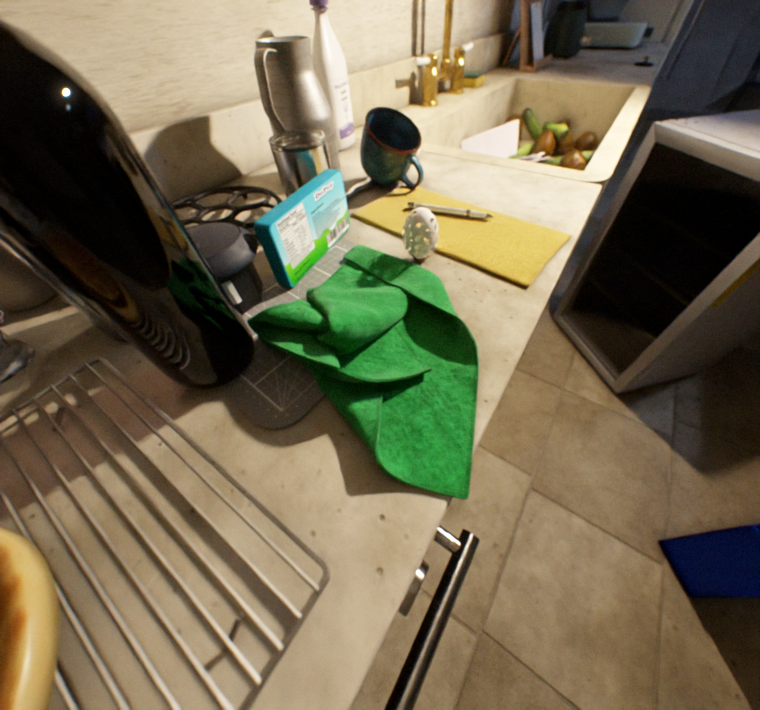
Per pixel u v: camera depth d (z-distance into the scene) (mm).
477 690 739
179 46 440
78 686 148
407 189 504
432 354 275
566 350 1418
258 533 172
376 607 164
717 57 3153
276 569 177
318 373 255
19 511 201
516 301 322
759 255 730
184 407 249
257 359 276
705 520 958
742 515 964
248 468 215
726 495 1002
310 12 575
